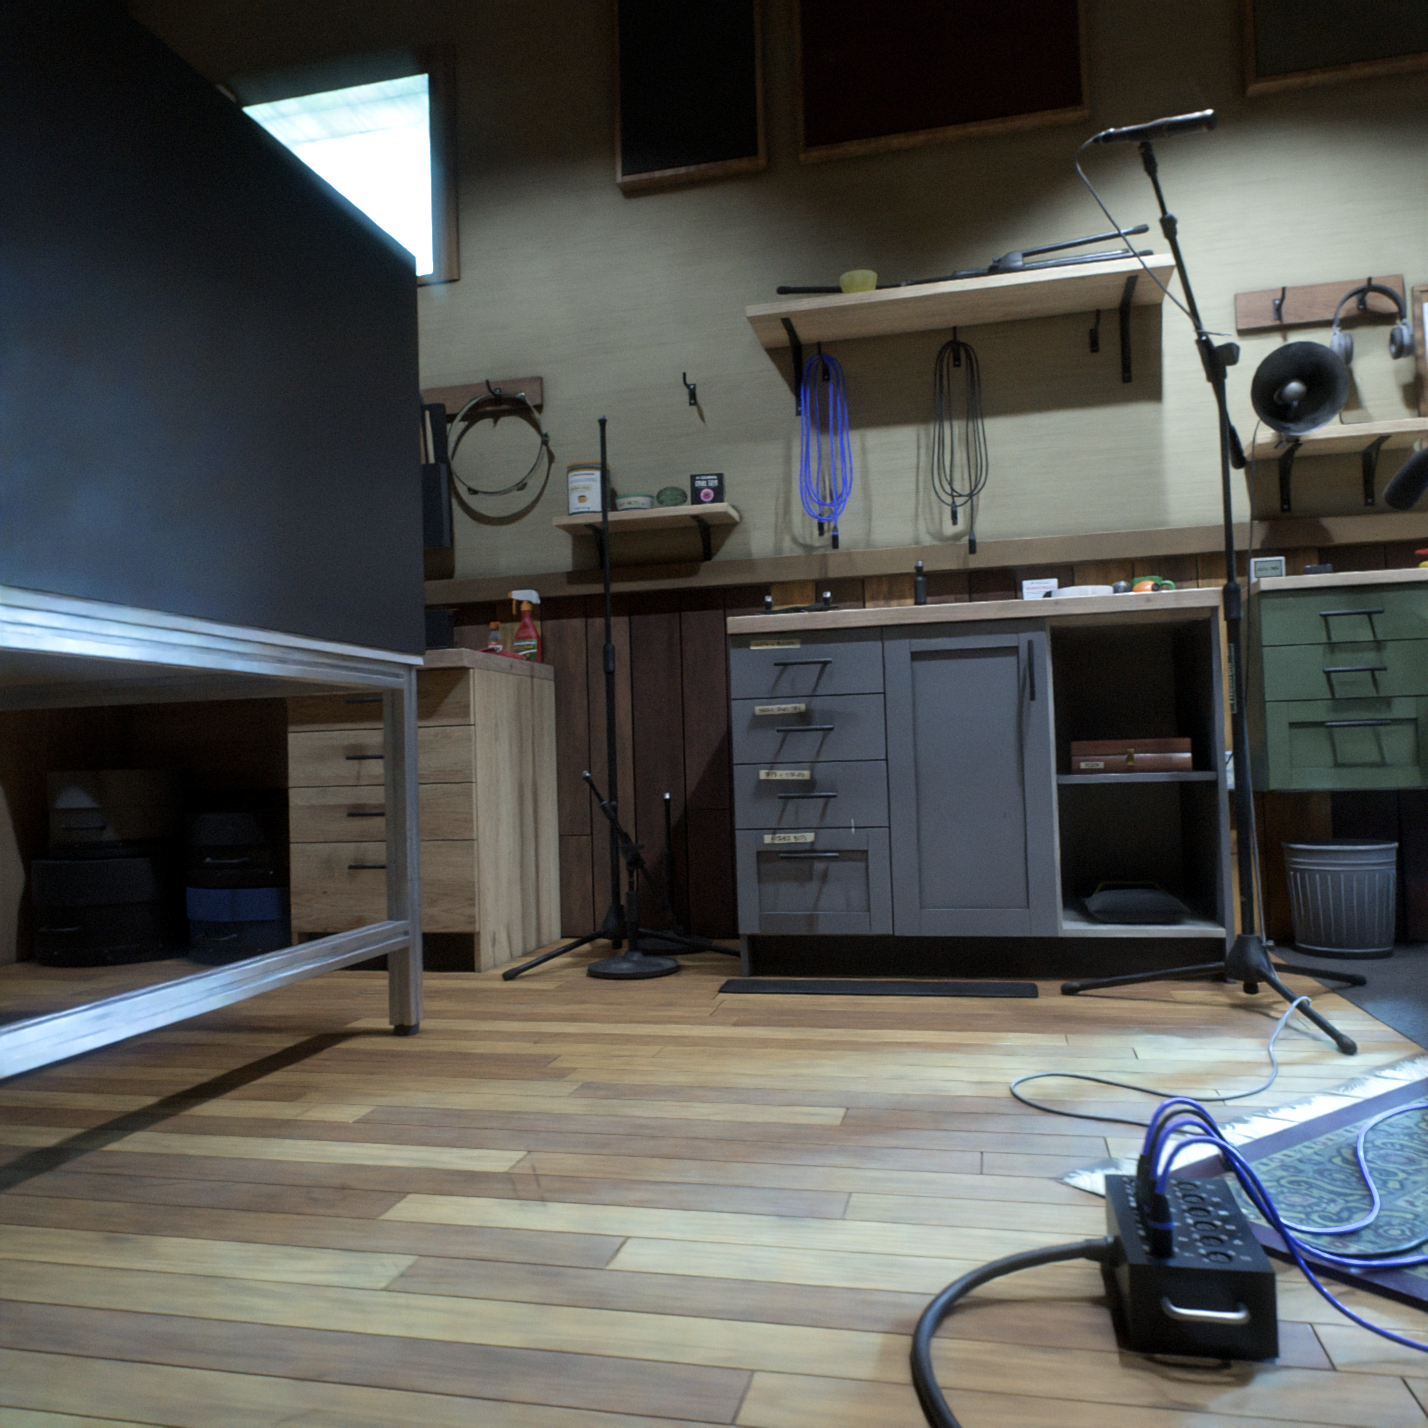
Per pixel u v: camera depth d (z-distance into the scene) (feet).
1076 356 10.519
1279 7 10.032
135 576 5.148
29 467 4.605
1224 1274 3.228
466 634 11.836
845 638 8.952
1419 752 8.999
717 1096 5.902
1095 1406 3.012
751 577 10.999
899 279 10.917
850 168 11.058
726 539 11.233
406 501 7.549
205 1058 7.033
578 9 11.764
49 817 11.054
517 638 11.330
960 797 8.738
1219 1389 3.073
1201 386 10.261
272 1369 3.328
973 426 10.446
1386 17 9.831
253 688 7.809
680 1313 3.590
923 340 10.847
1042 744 8.585
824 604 9.180
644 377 11.480
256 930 10.438
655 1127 5.431
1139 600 8.419
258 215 6.127
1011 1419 2.965
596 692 11.492
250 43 12.658
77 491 4.841
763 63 11.232
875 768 8.867
